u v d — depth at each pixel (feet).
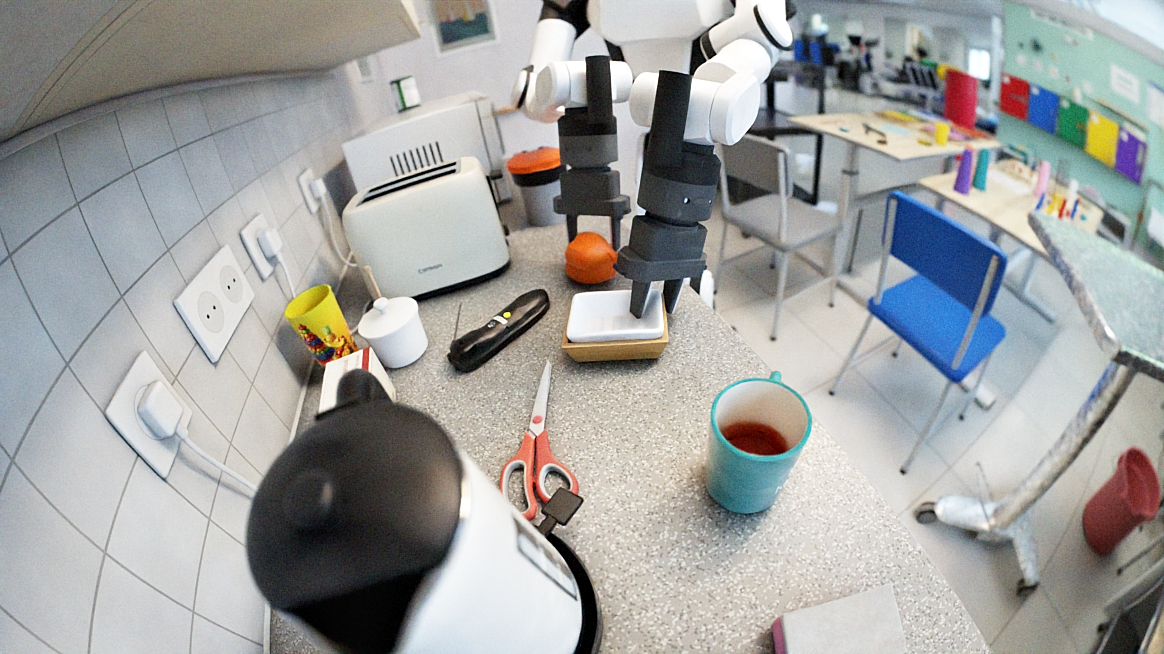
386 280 2.145
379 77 6.323
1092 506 1.660
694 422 1.352
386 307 1.818
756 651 0.732
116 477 0.529
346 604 0.644
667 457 1.262
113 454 0.545
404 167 2.854
